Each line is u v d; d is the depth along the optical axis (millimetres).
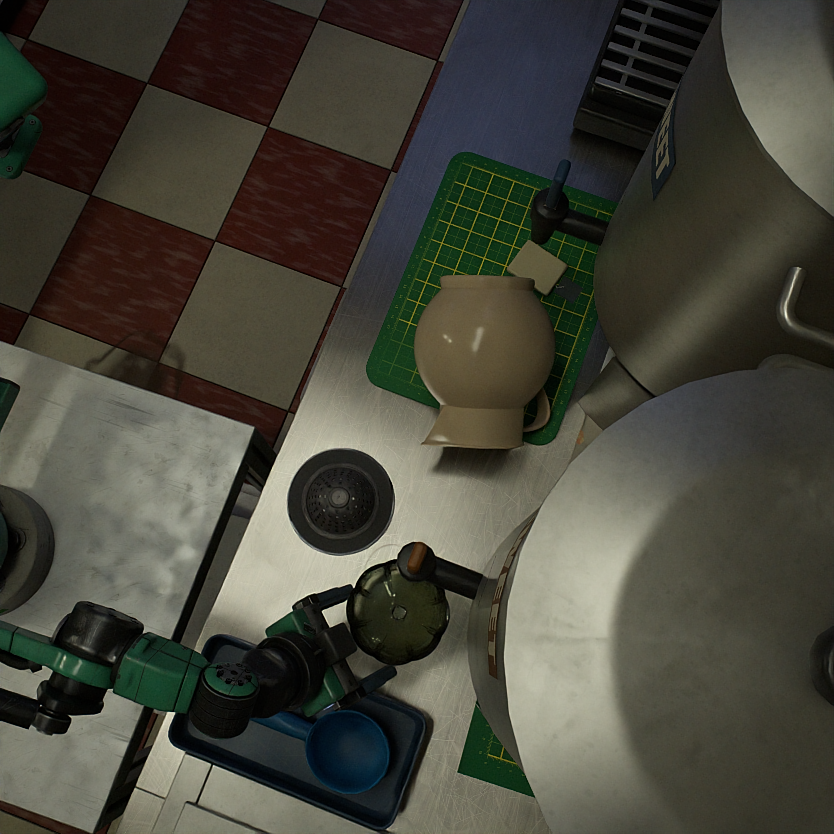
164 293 1936
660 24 970
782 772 352
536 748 366
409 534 914
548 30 1056
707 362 650
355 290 976
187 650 633
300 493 921
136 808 850
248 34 2089
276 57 2076
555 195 726
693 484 381
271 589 900
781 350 580
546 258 976
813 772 352
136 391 1007
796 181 430
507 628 379
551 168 1014
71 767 913
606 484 388
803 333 476
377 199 1995
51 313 1921
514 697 372
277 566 905
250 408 1878
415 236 992
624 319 715
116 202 1984
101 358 1898
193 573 960
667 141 564
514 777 859
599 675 363
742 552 373
